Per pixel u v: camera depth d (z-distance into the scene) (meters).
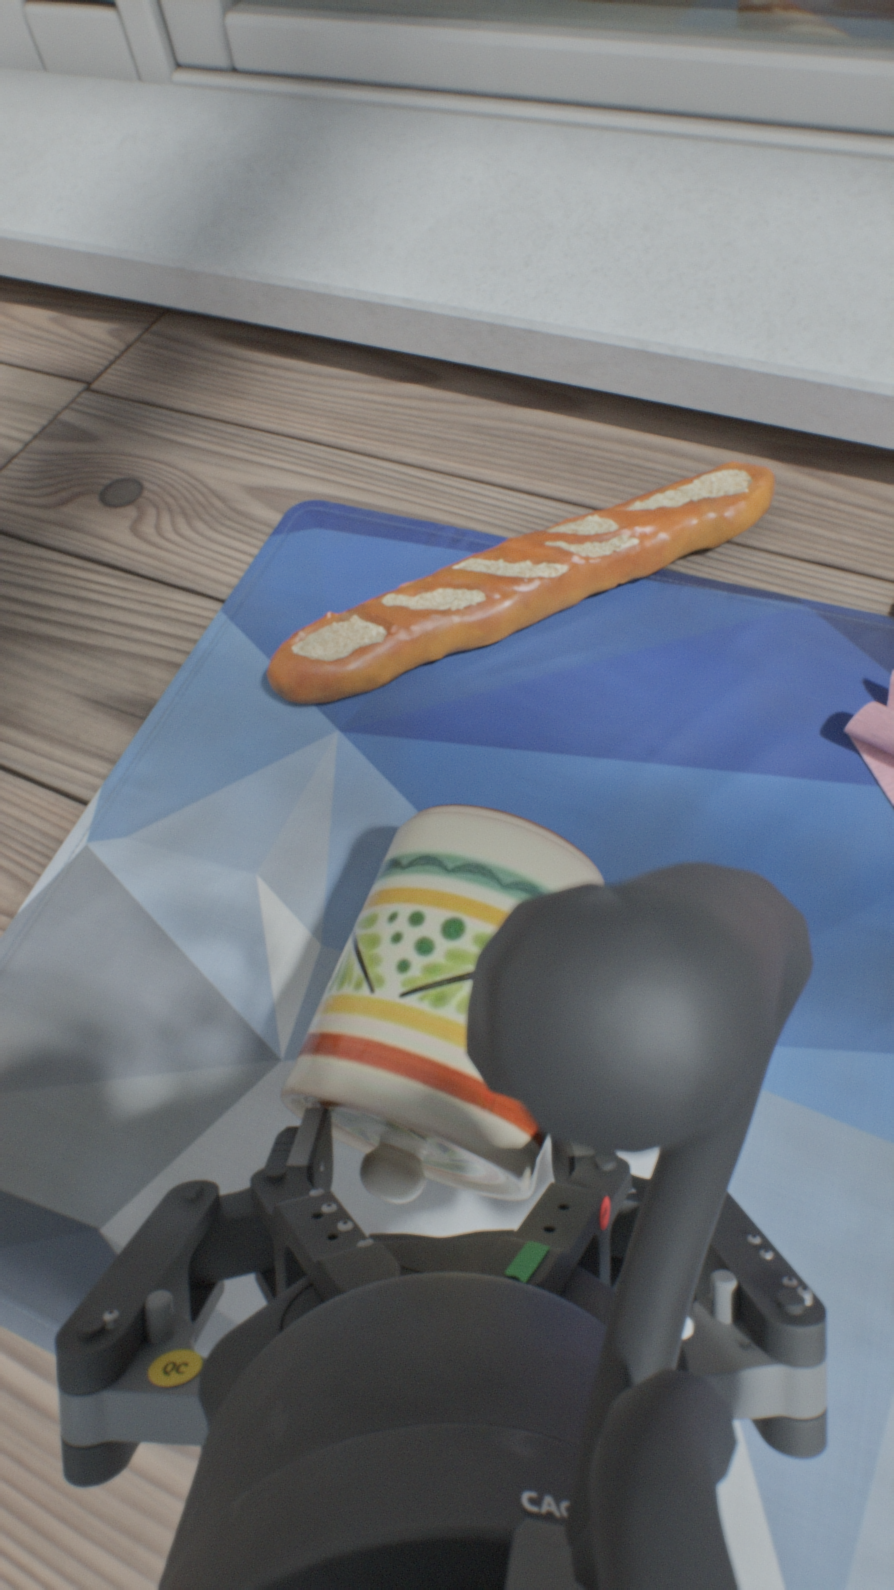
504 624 0.388
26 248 0.553
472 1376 0.109
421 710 0.386
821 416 0.420
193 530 0.465
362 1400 0.107
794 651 0.386
